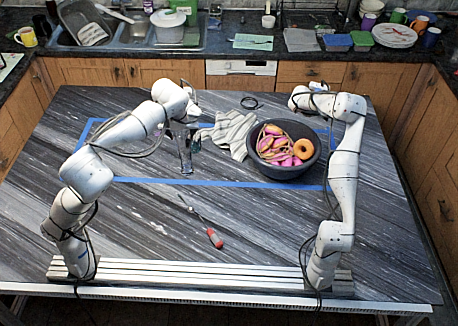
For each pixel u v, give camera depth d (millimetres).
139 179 1795
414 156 2483
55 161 1876
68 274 1407
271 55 2228
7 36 2331
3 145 1985
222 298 1397
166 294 1407
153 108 967
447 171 2098
